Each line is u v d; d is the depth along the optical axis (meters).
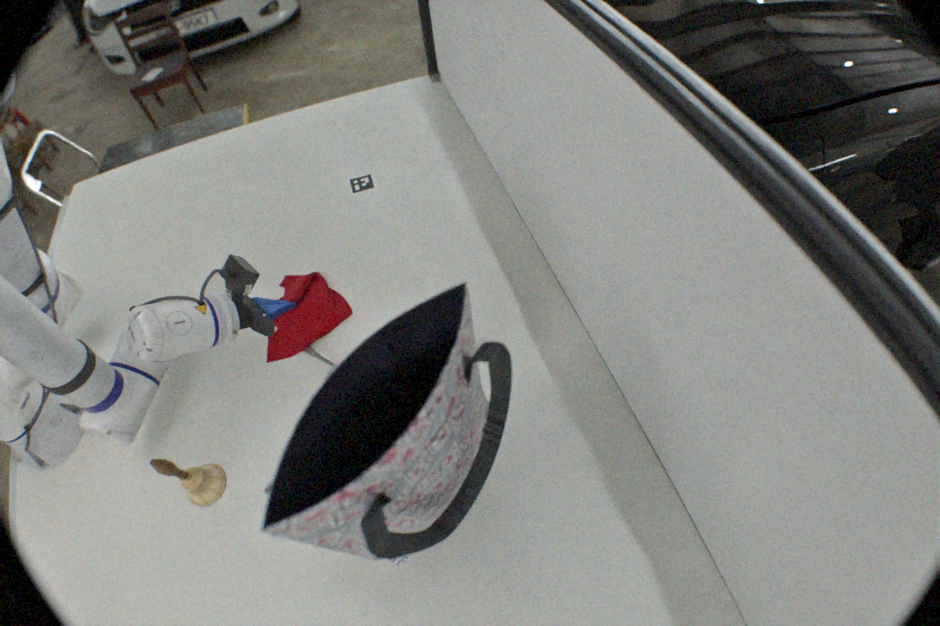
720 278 0.495
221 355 0.972
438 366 0.635
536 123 0.856
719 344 0.534
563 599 0.693
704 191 0.474
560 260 0.974
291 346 0.974
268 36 3.786
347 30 3.715
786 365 0.434
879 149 0.909
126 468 0.838
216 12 3.098
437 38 1.376
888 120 0.911
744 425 0.531
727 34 1.036
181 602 0.704
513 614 0.685
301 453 0.446
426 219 1.162
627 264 0.694
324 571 0.731
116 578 0.722
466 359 0.535
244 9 3.193
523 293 1.020
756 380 0.486
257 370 0.948
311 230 1.163
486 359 0.521
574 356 0.927
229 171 1.321
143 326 0.705
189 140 1.898
